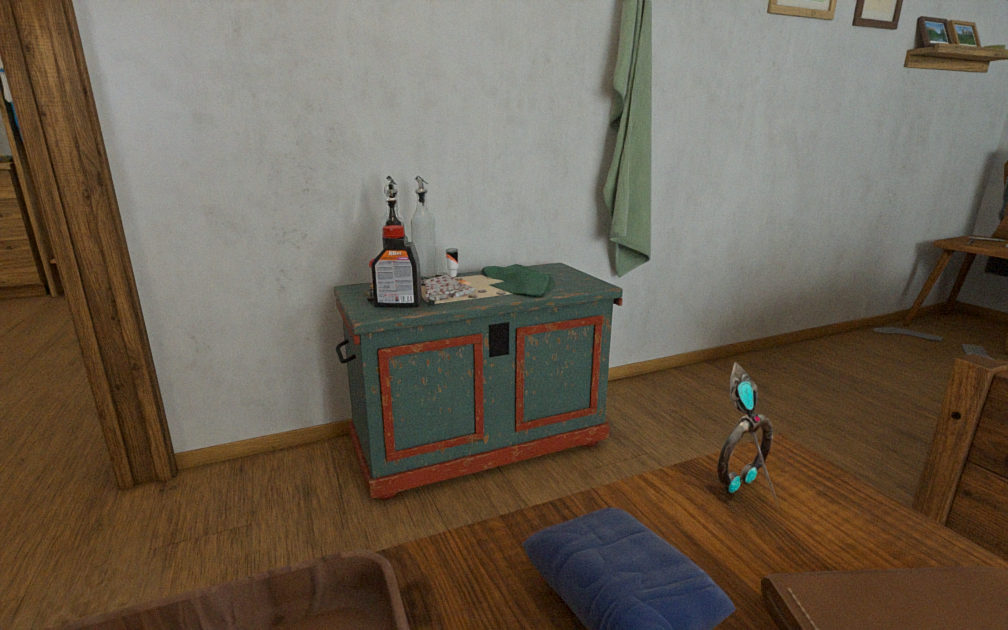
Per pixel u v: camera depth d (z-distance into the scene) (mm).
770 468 344
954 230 2860
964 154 2701
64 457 1683
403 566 267
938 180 2679
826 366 2325
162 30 1305
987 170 2818
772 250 2360
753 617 239
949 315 2965
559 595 240
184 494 1510
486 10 1589
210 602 223
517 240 1852
